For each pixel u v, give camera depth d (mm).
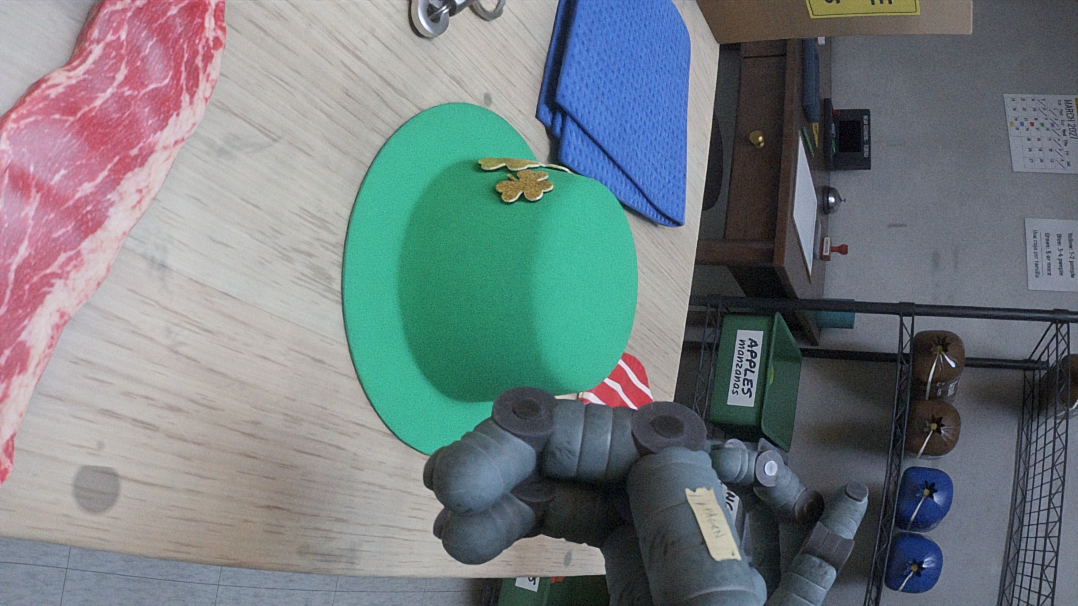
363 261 219
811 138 1645
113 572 894
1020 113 1702
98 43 128
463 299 223
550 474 140
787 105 1445
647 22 390
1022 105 1704
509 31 288
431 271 226
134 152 140
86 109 128
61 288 126
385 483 234
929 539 1305
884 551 1559
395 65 229
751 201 1450
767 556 267
